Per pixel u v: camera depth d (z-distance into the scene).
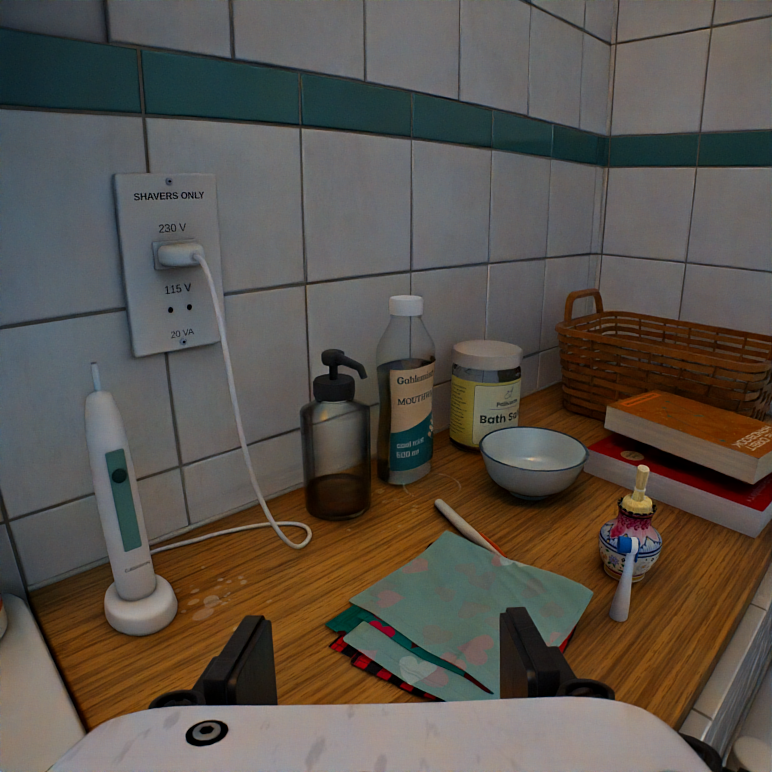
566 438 0.613
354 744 0.076
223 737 0.079
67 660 0.359
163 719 0.084
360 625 0.396
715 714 0.350
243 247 0.498
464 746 0.075
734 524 0.509
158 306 0.445
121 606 0.390
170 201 0.430
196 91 0.431
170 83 0.415
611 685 0.342
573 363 0.795
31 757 0.277
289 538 0.513
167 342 0.457
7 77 0.341
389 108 0.573
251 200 0.491
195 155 0.445
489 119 0.687
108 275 0.421
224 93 0.448
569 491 0.595
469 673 0.337
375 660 0.364
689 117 0.797
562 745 0.074
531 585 0.419
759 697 0.649
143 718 0.084
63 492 0.433
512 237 0.777
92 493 0.452
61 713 0.305
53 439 0.419
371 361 0.642
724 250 0.808
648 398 0.652
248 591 0.438
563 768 0.069
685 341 0.847
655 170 0.855
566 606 0.394
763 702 0.641
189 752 0.075
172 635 0.387
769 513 0.512
